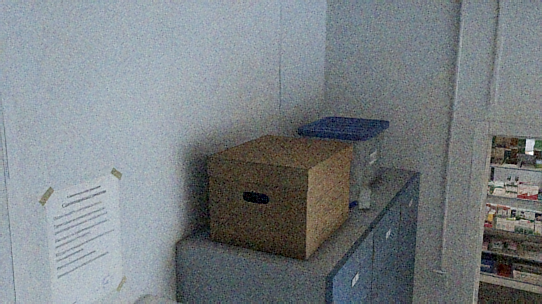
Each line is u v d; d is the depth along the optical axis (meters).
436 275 2.419
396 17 2.322
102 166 1.224
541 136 2.161
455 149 2.314
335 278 1.332
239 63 1.757
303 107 2.317
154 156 1.393
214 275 1.474
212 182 1.493
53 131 1.089
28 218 1.056
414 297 2.522
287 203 1.397
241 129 1.815
